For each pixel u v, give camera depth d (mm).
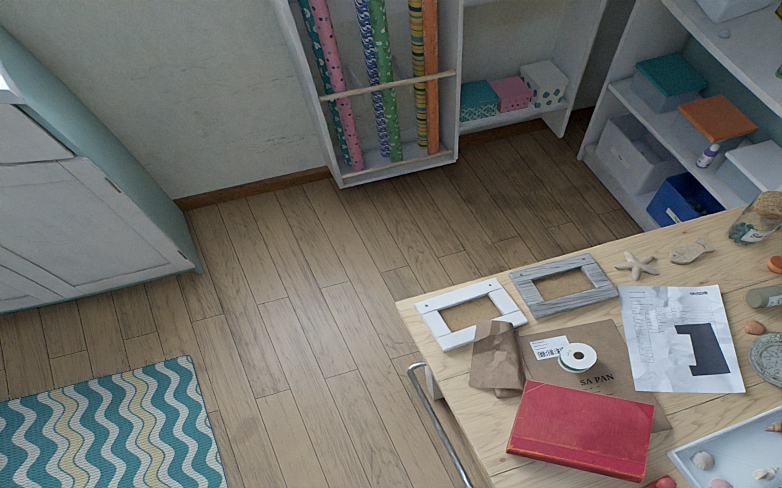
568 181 2235
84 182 1391
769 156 1588
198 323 1860
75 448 1634
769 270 1124
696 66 1841
